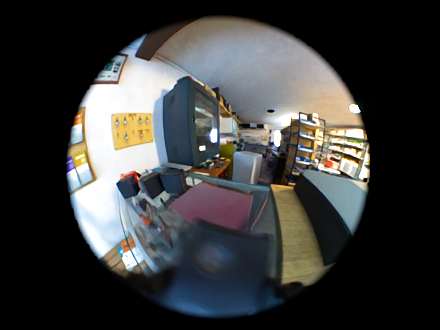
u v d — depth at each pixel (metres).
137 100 0.305
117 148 0.278
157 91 0.429
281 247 0.092
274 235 0.163
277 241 0.122
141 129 0.438
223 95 1.443
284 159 1.666
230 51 0.276
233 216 0.206
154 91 0.402
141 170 0.515
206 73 0.683
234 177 1.823
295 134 0.883
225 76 0.768
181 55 0.266
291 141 1.091
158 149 0.663
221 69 0.606
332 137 0.926
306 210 0.149
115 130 0.229
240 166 1.583
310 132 0.808
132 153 0.416
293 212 0.172
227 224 0.181
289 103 1.129
